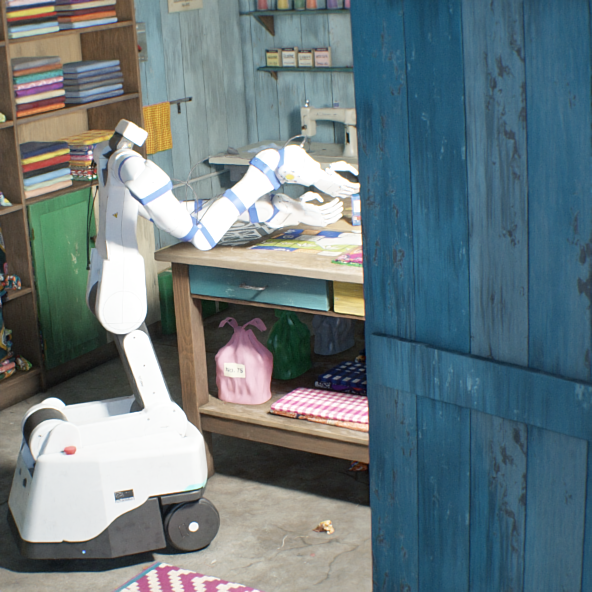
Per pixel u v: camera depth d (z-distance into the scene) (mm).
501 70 2076
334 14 6773
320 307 4126
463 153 2183
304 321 6435
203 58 6912
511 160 2109
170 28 6654
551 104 2019
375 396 2495
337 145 6897
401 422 2459
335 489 4496
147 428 4114
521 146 2086
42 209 5512
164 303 6337
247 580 3907
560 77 1992
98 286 3977
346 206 4913
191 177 6961
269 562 4010
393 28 2226
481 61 2102
